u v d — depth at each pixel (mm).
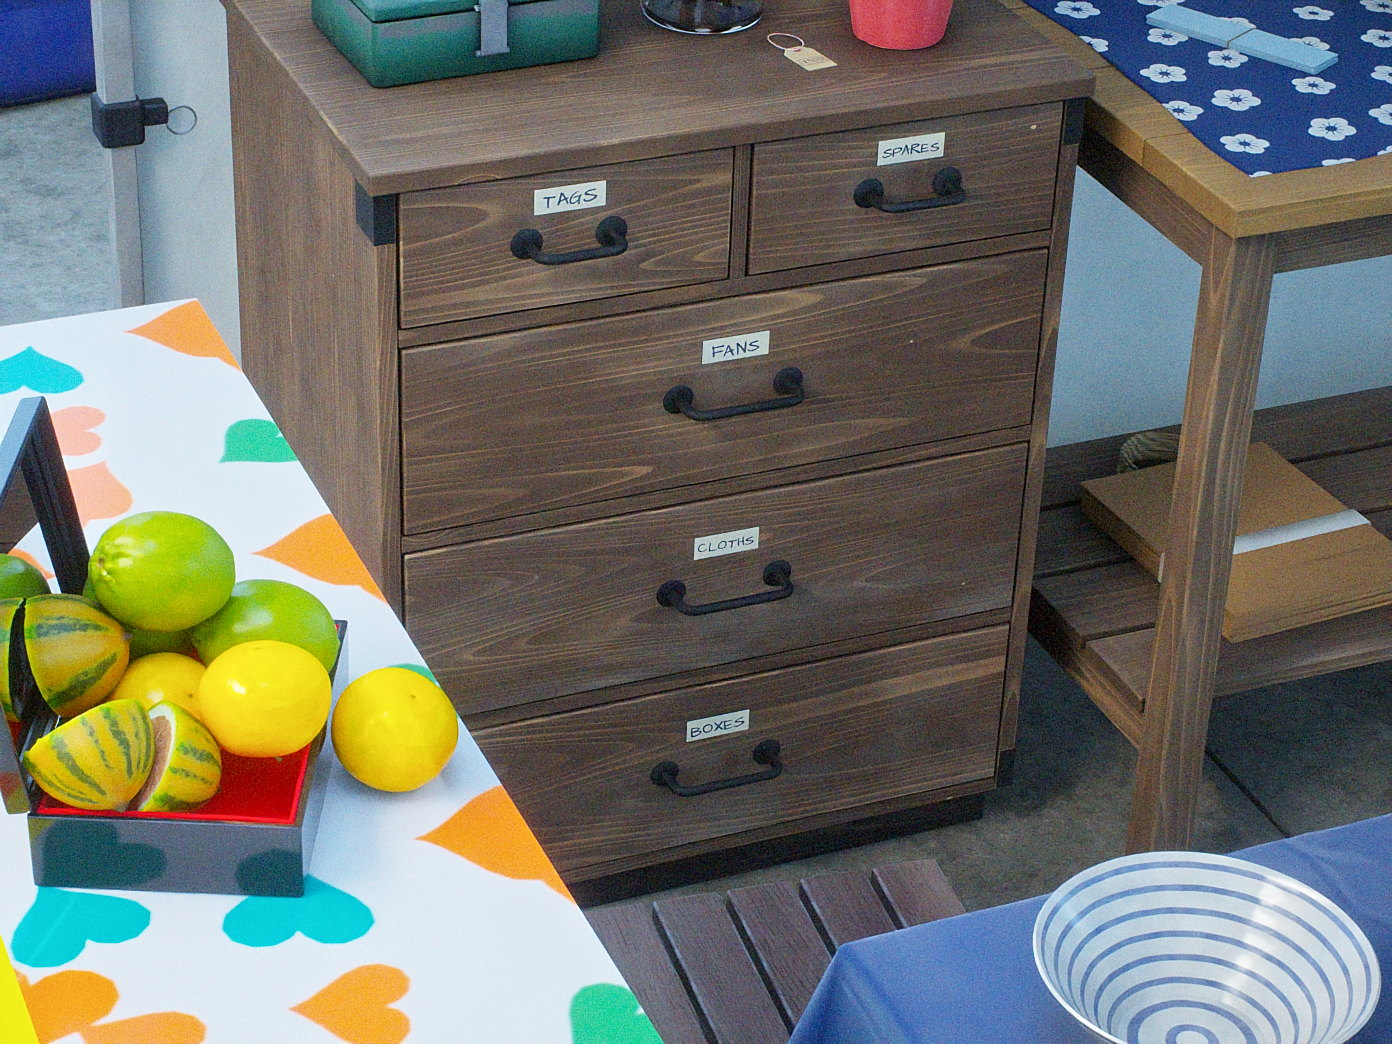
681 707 2857
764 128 2577
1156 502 3192
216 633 1547
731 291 2655
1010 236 2739
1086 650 3027
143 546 1505
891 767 2993
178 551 1508
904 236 2692
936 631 2933
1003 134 2678
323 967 1449
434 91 2602
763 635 2852
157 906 1483
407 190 2479
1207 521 2790
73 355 1944
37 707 1525
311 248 2682
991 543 2901
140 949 1456
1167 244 3527
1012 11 2795
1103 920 1769
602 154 2530
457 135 2528
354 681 1557
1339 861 1907
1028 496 2893
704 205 2599
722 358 2681
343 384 2664
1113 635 3049
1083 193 3447
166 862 1482
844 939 2303
